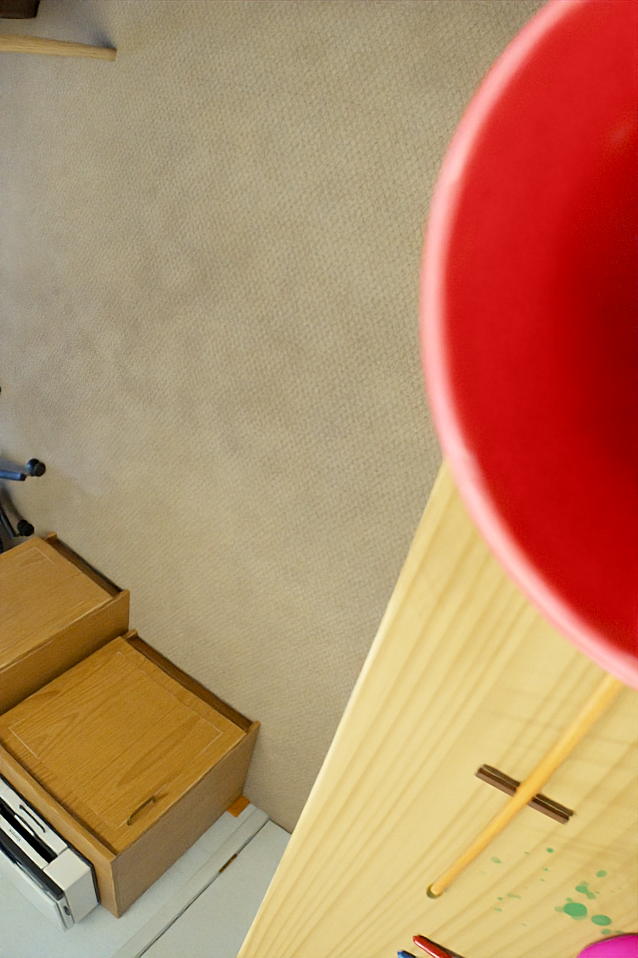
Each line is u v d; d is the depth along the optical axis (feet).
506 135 0.266
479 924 0.912
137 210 4.671
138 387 5.328
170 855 5.619
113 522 6.224
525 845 0.789
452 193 0.273
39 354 6.008
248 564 5.323
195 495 5.388
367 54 3.311
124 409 5.529
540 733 0.711
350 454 4.379
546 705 0.694
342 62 3.408
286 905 1.244
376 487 4.356
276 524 4.984
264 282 4.272
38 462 6.643
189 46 3.901
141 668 6.208
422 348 3.825
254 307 4.389
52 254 5.408
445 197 0.275
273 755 6.182
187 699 6.024
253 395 4.664
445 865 0.895
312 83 3.559
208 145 4.119
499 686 0.721
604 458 0.366
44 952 4.637
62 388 5.963
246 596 5.484
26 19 4.642
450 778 0.818
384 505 4.371
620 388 0.415
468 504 0.305
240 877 5.979
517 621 0.678
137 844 4.675
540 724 0.707
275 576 5.196
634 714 0.634
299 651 5.367
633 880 0.707
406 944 1.056
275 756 6.170
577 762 0.696
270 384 4.545
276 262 4.165
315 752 5.782
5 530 7.769
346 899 1.095
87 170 4.824
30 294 5.786
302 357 4.318
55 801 4.627
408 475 4.187
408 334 3.842
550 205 0.317
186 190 4.354
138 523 5.988
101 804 4.780
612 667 0.269
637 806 0.668
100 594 6.264
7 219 5.641
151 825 4.780
